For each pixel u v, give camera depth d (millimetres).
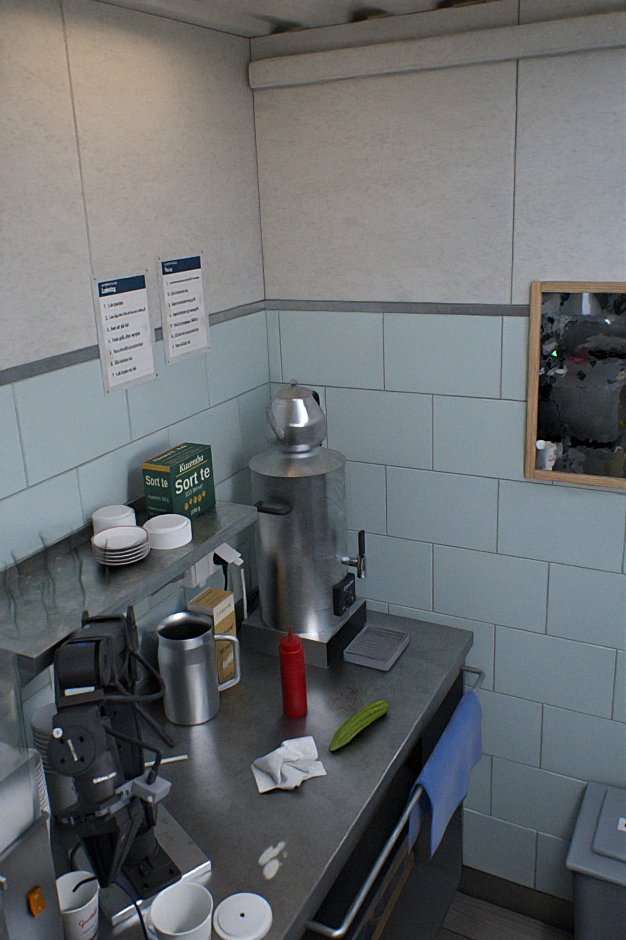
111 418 1716
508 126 1801
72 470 1631
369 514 2241
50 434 1567
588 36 1643
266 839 1482
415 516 2176
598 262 1791
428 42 1790
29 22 1429
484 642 2183
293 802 1568
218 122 1950
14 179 1433
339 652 2064
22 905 1083
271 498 1942
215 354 2032
